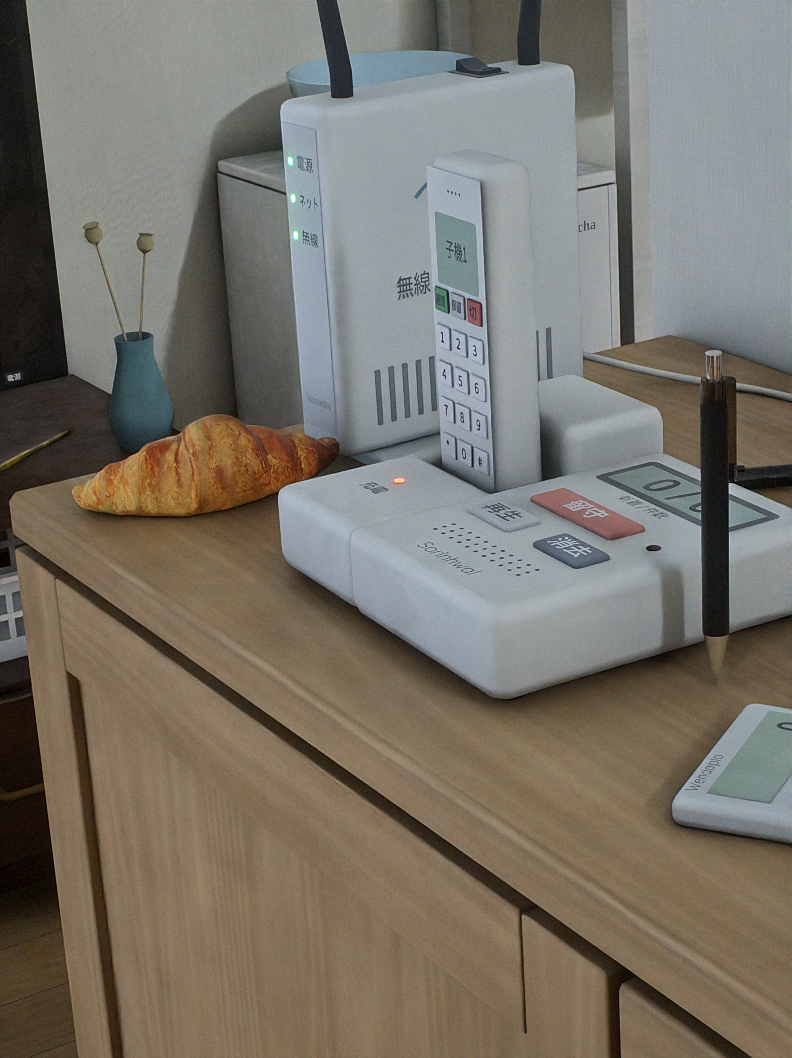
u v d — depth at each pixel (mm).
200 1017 1177
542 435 1078
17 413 2802
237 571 1099
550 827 843
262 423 3016
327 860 983
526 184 1022
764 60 1303
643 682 955
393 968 967
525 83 1212
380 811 930
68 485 1230
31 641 1246
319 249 1181
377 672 980
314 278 1193
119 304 2962
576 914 813
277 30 2972
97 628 1155
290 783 997
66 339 2936
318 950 1029
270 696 994
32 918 2626
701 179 1376
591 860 818
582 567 956
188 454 1168
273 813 1021
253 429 1190
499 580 949
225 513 1175
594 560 959
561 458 1068
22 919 2625
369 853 946
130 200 2930
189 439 1173
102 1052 1306
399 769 905
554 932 834
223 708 1041
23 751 2580
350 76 1173
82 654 1182
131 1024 1271
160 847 1169
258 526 1154
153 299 2985
